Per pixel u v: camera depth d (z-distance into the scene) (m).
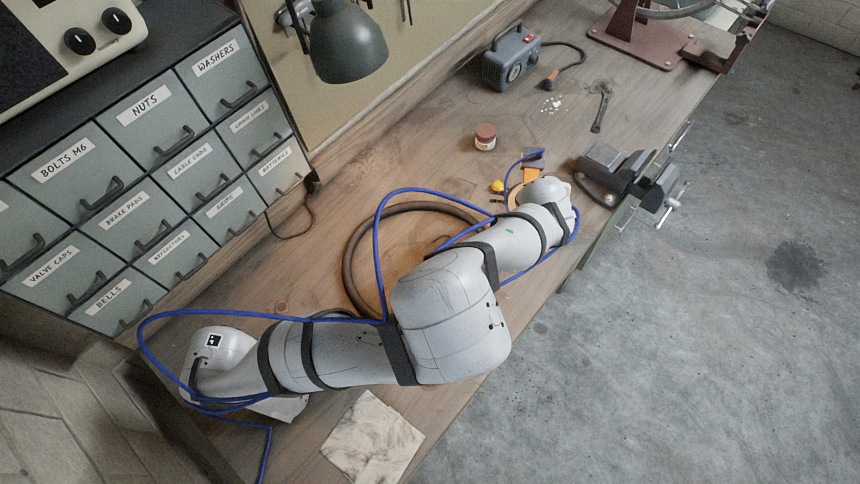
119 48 0.531
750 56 2.593
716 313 1.844
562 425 1.665
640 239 2.033
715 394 1.689
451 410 0.864
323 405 0.881
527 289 0.980
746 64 2.561
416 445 0.831
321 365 0.458
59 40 0.480
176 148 0.595
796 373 1.709
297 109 0.922
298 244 1.067
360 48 0.588
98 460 0.655
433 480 1.597
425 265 0.401
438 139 1.207
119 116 0.536
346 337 0.468
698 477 1.556
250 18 0.729
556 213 0.603
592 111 1.229
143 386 1.038
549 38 1.390
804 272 1.912
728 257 1.966
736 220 2.056
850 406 1.639
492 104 1.261
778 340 1.775
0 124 0.491
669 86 1.263
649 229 2.057
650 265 1.967
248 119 0.689
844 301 1.839
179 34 0.577
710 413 1.657
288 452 0.841
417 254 1.037
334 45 0.582
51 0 0.454
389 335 0.399
